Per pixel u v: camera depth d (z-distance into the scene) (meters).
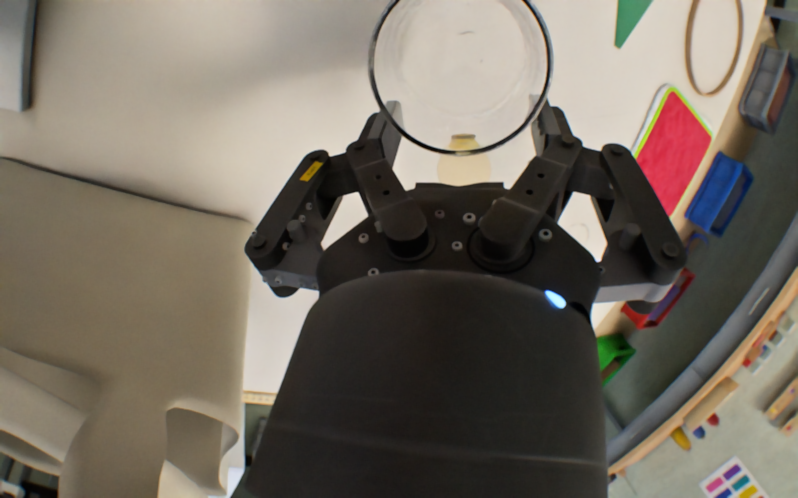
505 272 0.087
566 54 0.298
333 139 0.283
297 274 0.108
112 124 0.228
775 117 1.159
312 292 0.349
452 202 0.111
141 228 0.218
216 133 0.256
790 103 1.232
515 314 0.054
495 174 0.338
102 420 0.085
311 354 0.059
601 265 0.089
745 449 0.999
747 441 1.011
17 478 0.923
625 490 1.526
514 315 0.054
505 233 0.087
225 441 0.150
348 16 0.242
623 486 1.553
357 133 0.286
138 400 0.107
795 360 0.951
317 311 0.069
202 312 0.182
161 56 0.219
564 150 0.119
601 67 0.314
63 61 0.195
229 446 0.142
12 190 0.180
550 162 0.108
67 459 0.061
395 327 0.054
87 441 0.071
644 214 0.089
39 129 0.209
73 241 0.167
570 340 0.054
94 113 0.220
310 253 0.114
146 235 0.214
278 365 0.391
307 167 0.140
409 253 0.095
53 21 0.180
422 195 0.117
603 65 0.313
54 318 0.115
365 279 0.067
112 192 0.239
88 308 0.134
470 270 0.090
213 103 0.245
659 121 0.363
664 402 1.195
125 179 0.250
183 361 0.145
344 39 0.249
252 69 0.242
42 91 0.198
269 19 0.229
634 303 0.089
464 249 0.096
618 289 0.083
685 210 1.464
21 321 0.101
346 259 0.101
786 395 0.920
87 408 0.191
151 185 0.259
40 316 0.110
